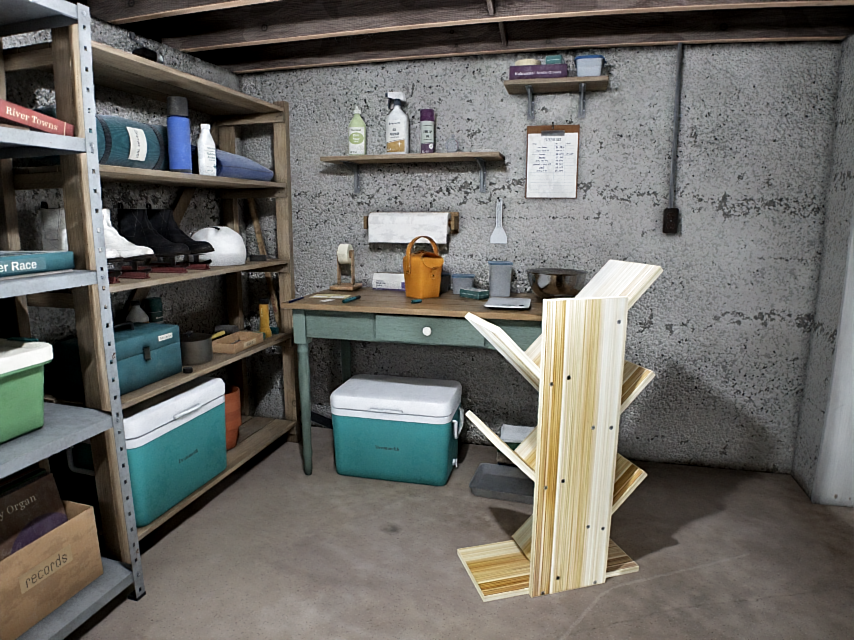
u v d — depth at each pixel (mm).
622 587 1680
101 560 1628
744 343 2369
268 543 1914
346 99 2642
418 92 2547
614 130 2356
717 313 2383
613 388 1577
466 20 2014
